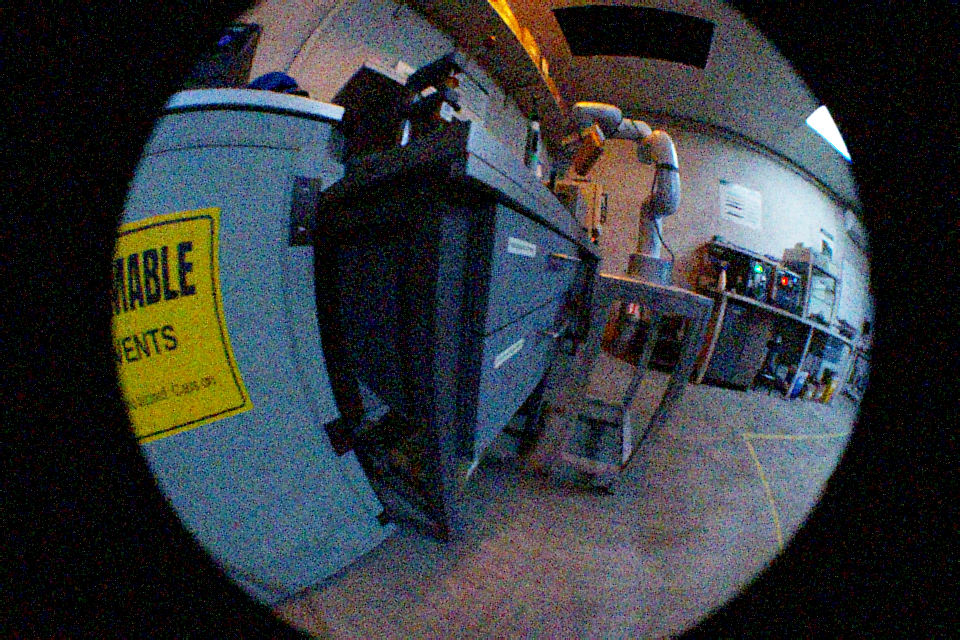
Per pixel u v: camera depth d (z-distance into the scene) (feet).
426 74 0.815
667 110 3.853
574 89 4.630
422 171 0.558
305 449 0.558
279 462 0.432
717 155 3.571
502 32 1.702
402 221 0.680
